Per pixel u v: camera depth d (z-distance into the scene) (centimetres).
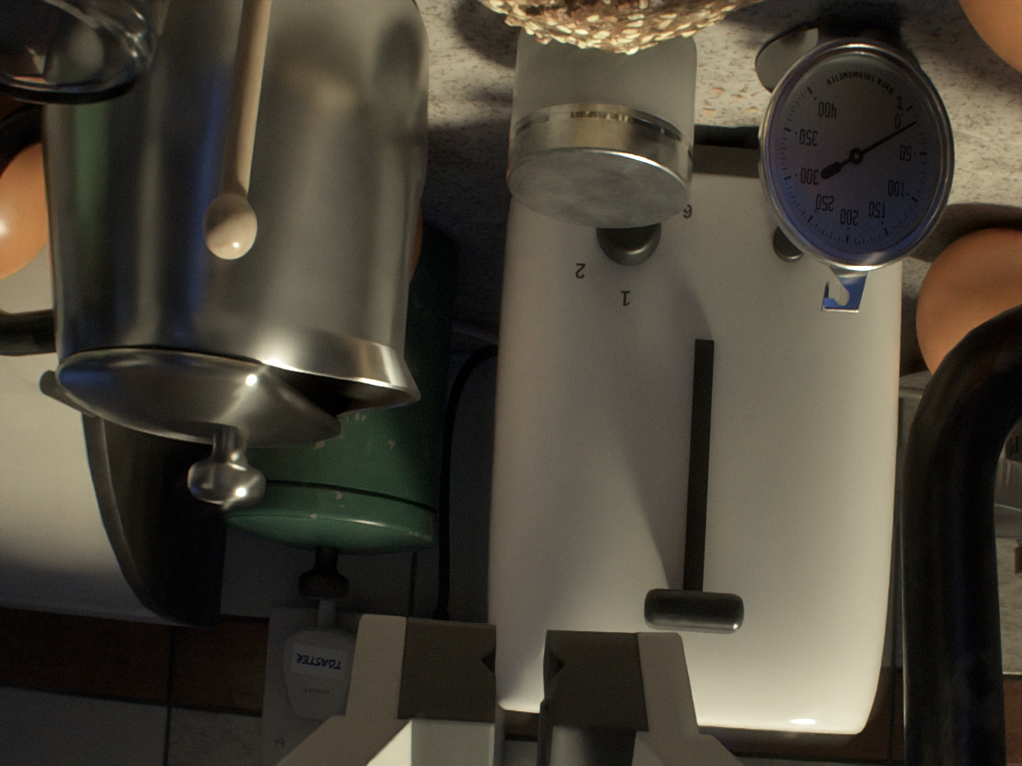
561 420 44.8
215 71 32.4
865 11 37.3
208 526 65.6
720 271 45.1
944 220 52.5
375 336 36.0
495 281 64.6
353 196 35.1
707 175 45.5
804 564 44.2
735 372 44.7
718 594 41.3
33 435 50.5
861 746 75.8
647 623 41.9
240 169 26.4
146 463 55.3
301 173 33.8
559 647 12.8
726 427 44.5
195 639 75.0
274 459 53.5
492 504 47.7
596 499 44.3
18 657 74.4
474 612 76.0
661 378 44.7
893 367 47.2
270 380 34.4
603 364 44.8
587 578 44.1
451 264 58.9
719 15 31.0
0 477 51.6
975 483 28.5
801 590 44.1
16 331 37.9
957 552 28.2
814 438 44.6
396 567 76.1
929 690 28.2
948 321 50.8
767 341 44.9
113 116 32.6
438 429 58.0
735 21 38.6
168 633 75.0
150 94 32.3
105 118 32.7
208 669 74.8
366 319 35.8
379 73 35.5
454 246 59.9
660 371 44.7
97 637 74.8
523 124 37.7
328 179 34.4
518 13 31.2
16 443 50.7
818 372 44.9
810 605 44.2
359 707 11.6
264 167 33.2
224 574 75.6
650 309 45.0
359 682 11.9
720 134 46.5
